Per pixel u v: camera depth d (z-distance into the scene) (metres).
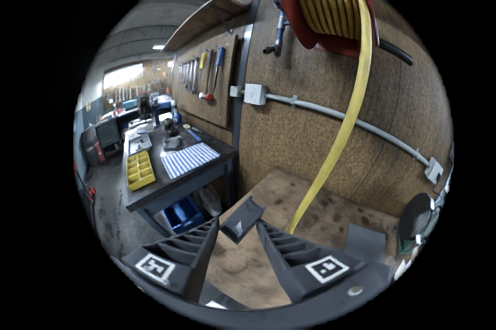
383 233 0.192
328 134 0.374
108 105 0.912
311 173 0.457
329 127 0.365
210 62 0.492
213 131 0.755
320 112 0.367
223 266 0.158
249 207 0.126
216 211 0.860
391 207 0.255
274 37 0.344
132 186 0.244
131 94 1.484
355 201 0.368
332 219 0.303
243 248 0.213
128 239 0.315
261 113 0.502
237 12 0.338
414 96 0.127
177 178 0.390
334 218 0.306
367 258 0.133
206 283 0.386
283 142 0.488
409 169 0.194
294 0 0.087
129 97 1.462
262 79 0.444
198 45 0.596
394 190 0.247
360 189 0.347
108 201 0.434
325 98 0.341
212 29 0.480
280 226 0.284
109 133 0.852
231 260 0.178
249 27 0.371
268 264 0.180
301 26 0.141
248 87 0.438
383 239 0.167
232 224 0.107
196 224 0.699
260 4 0.283
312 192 0.145
